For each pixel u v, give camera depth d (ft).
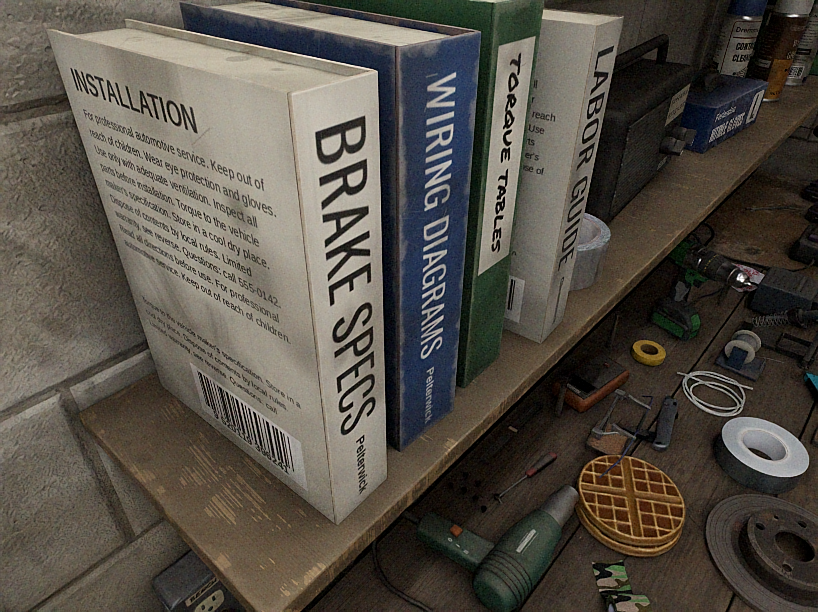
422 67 0.924
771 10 3.976
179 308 1.258
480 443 3.645
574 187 1.492
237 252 0.981
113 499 1.730
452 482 3.397
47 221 1.282
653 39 2.477
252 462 1.372
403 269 1.107
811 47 4.171
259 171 0.833
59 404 1.474
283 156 0.781
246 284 1.012
